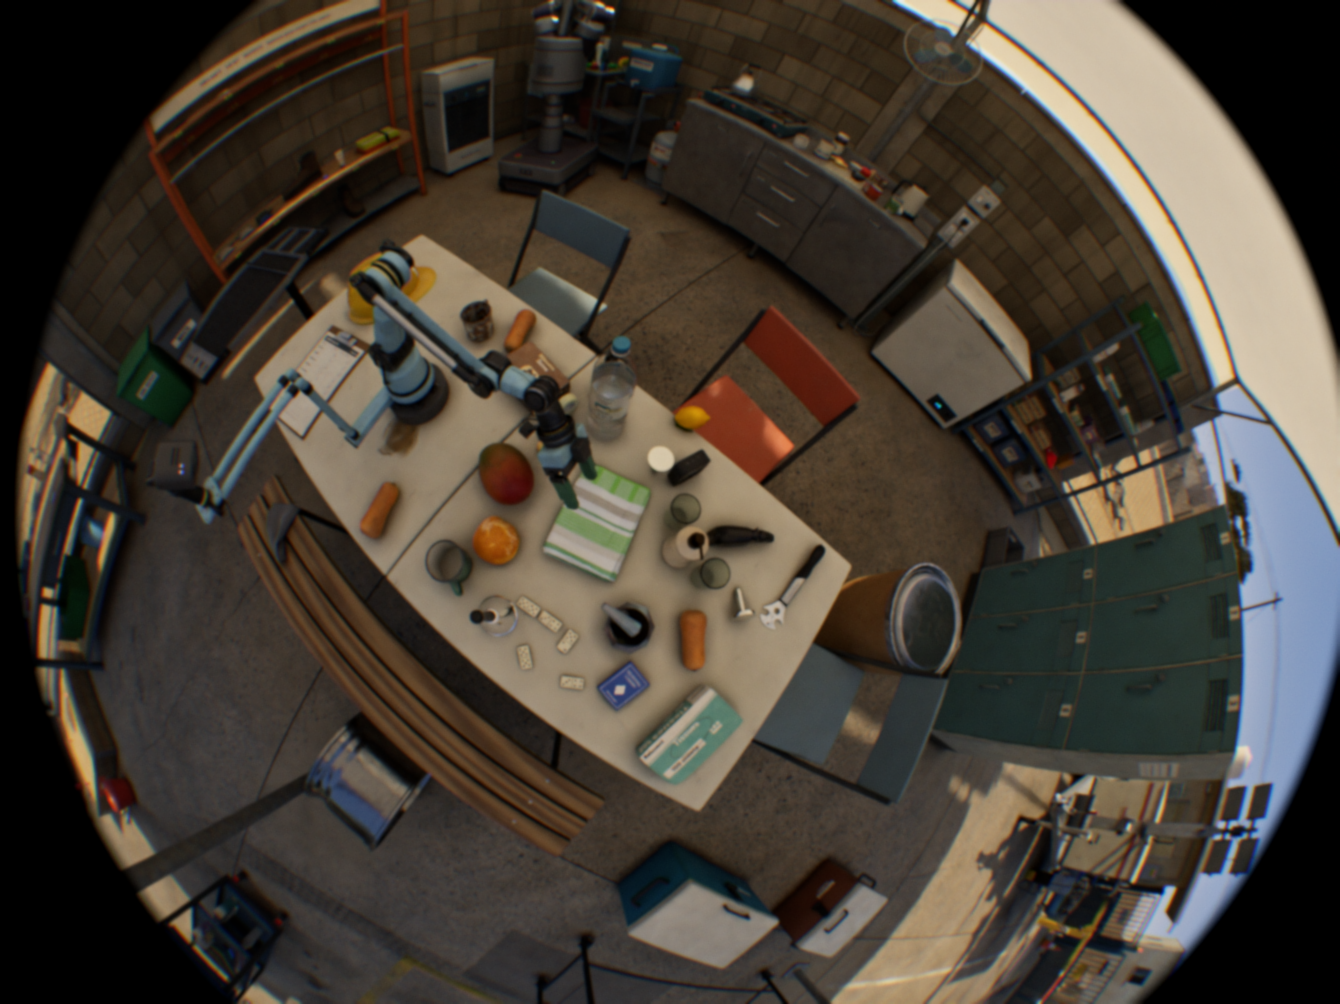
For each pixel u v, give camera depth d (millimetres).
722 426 1310
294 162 789
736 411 1343
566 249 1915
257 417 348
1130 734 581
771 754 1510
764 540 884
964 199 1509
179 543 797
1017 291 1736
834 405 1116
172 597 707
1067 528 2688
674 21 1202
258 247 1009
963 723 1448
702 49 1398
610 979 917
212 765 567
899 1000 1035
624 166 2330
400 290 407
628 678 746
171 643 635
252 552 733
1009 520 2474
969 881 1553
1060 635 1221
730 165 1731
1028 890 1672
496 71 1396
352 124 933
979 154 1174
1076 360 1366
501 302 902
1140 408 1430
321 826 789
